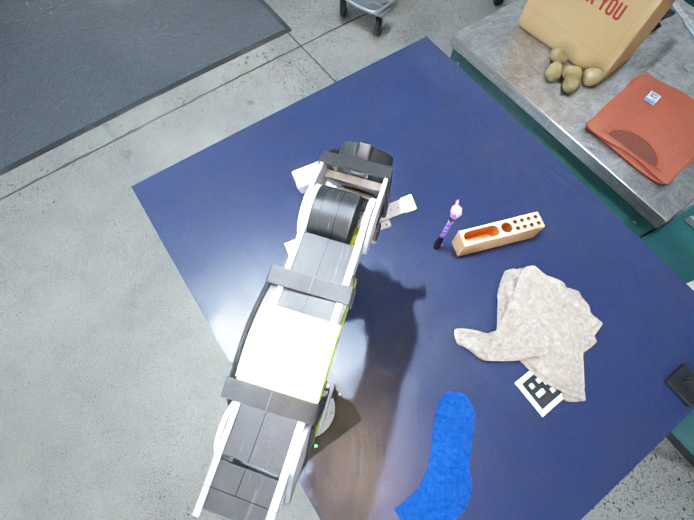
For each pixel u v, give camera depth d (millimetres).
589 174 1093
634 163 1013
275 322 342
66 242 1750
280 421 320
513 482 708
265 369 330
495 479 709
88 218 1796
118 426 1471
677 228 968
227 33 2240
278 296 351
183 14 2297
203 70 2136
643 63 1159
